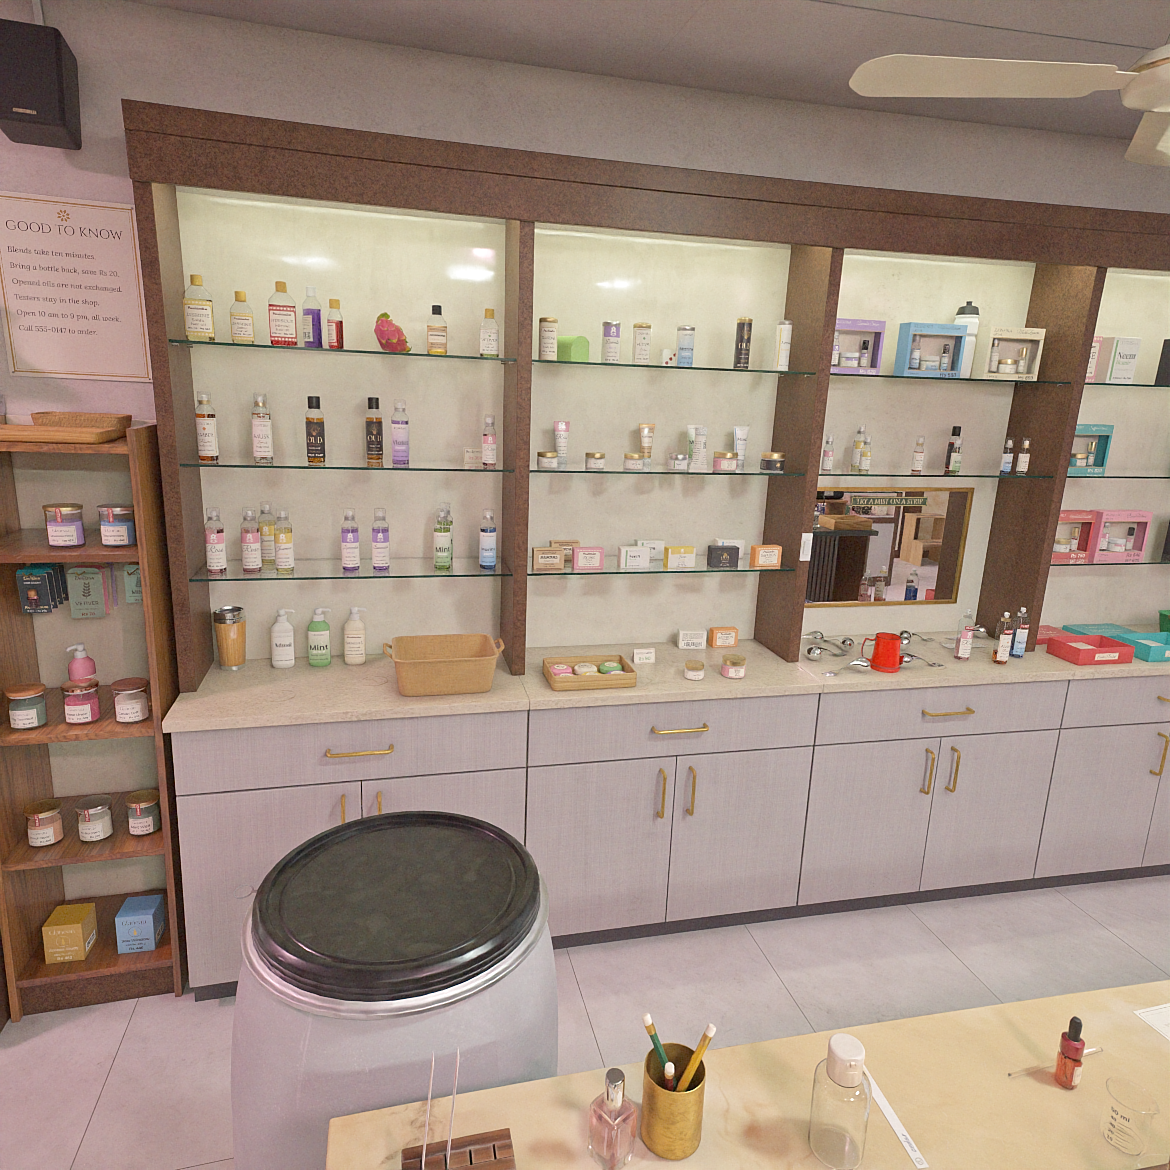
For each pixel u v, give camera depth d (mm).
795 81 2333
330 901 1221
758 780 2512
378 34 2139
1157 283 2931
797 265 2538
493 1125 907
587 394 2532
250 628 2455
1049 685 2697
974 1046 1048
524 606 2379
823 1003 2381
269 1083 1101
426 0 1935
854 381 2741
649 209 2177
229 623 2333
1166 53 1458
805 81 2331
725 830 2527
